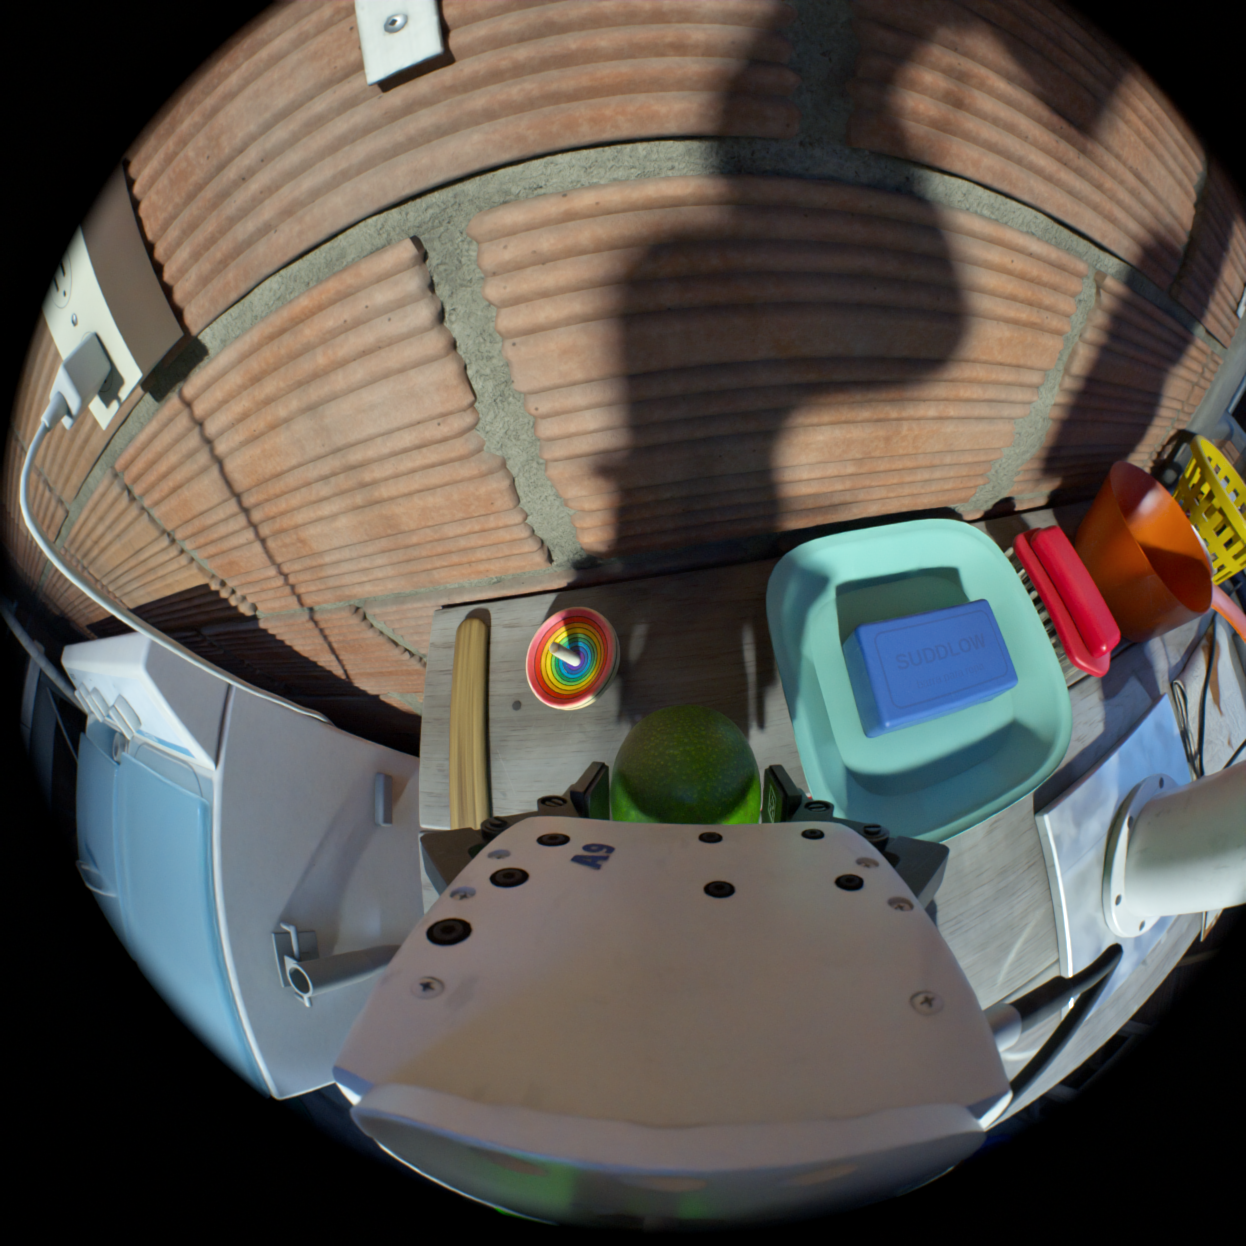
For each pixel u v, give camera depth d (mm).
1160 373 155
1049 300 128
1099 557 213
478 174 88
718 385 170
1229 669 137
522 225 103
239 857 144
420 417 154
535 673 224
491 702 230
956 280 128
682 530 253
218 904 93
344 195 72
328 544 203
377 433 154
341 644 312
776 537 278
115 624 205
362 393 137
